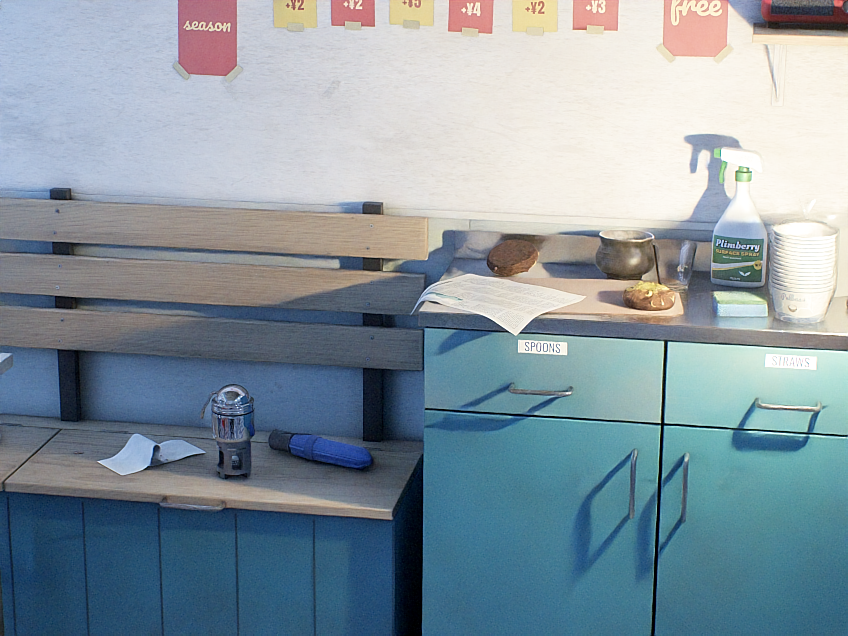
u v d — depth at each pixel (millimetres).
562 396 3430
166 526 3730
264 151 3893
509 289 3611
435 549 3600
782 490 3444
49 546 3789
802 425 3404
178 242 3920
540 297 3554
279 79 3845
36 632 3848
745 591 3511
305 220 3858
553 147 3783
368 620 3707
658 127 3734
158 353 3997
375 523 3648
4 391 4146
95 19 3880
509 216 3832
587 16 3698
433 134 3819
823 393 3381
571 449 3495
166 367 4061
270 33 3823
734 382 3405
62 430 4044
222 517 3703
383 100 3819
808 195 3718
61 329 4022
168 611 3781
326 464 3853
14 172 4004
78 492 3721
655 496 3491
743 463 3444
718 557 3502
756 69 3670
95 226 3943
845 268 3720
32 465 3835
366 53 3799
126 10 3863
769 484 3446
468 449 3532
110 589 3791
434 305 3508
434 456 3548
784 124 3689
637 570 3538
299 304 3910
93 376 4098
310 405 4026
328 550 3681
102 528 3756
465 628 3634
